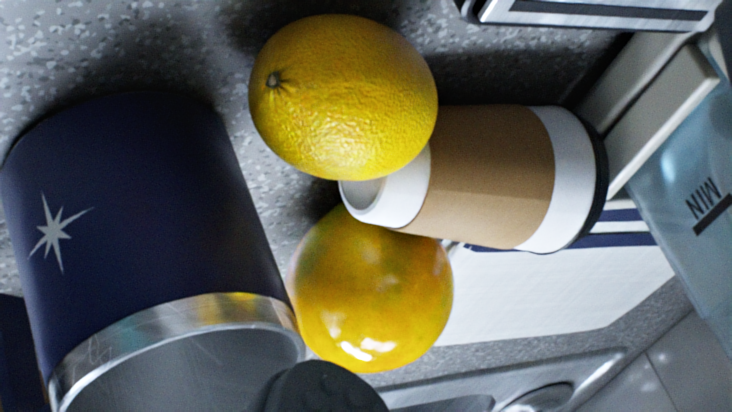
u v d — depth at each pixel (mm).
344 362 464
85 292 337
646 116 446
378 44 353
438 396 766
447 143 418
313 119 344
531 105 485
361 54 346
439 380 739
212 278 340
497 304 629
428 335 462
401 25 403
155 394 401
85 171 356
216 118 398
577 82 483
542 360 788
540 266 605
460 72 443
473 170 421
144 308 330
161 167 359
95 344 330
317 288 453
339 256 452
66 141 363
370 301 446
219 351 409
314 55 343
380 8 391
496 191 427
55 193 357
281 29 361
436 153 415
